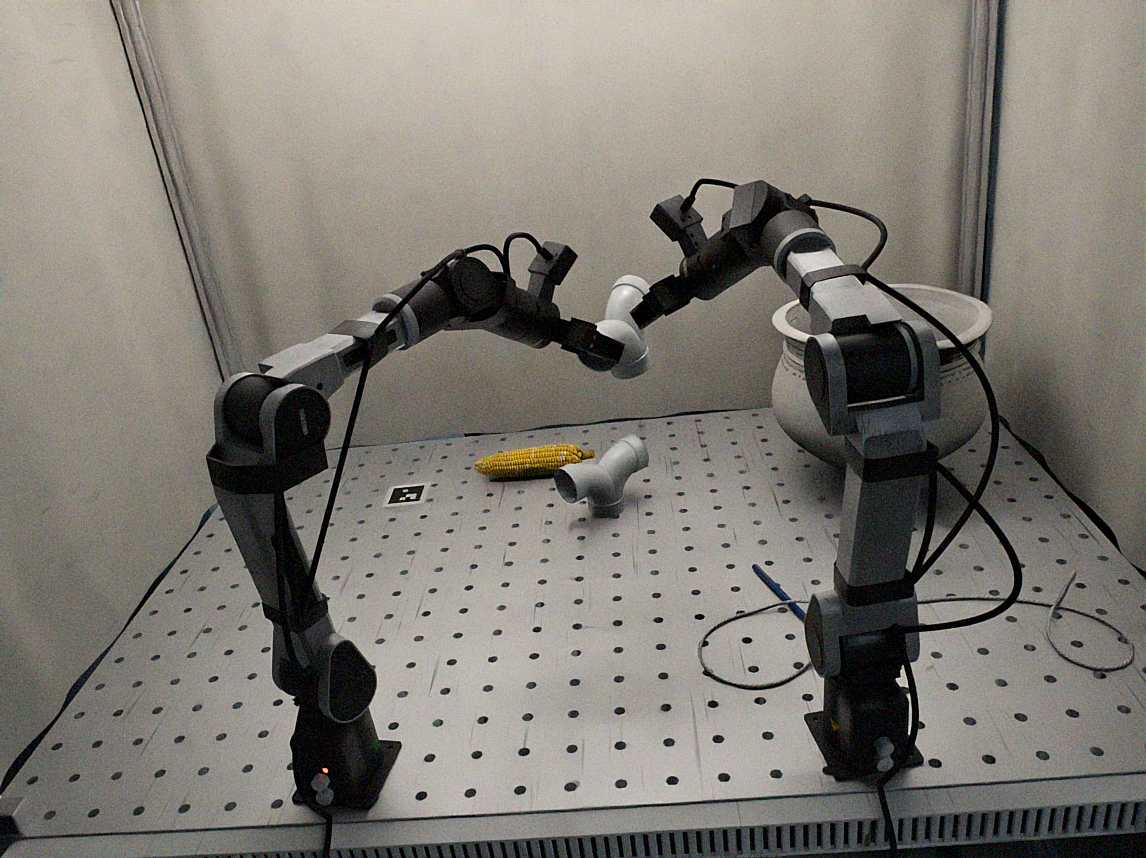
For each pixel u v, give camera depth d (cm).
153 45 143.1
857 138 145.1
